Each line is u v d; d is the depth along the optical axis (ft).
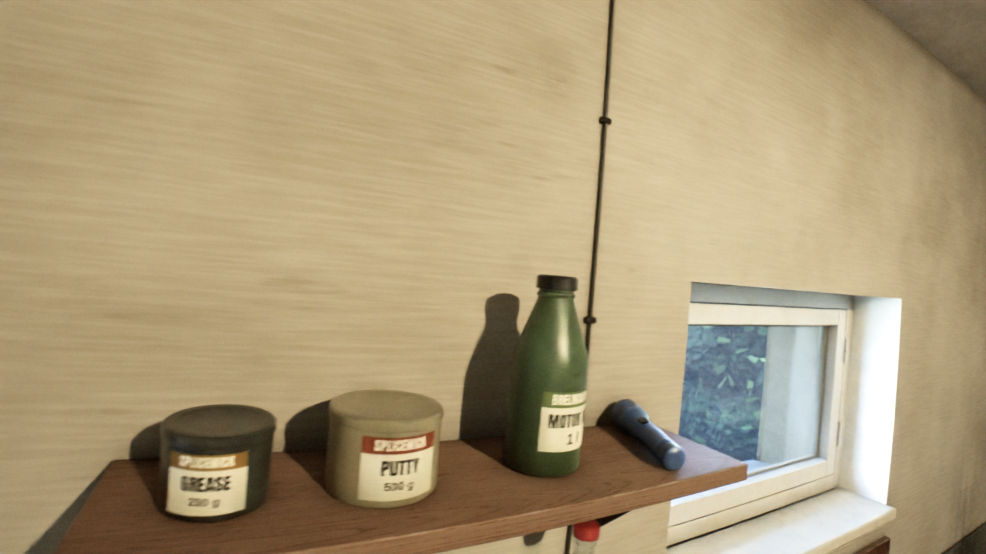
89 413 1.406
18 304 1.324
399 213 1.929
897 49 4.269
